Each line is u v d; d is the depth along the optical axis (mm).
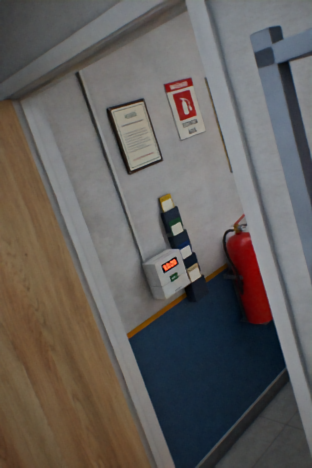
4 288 1590
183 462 2369
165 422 2294
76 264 1827
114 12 1116
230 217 2687
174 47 2419
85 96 2035
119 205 2144
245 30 914
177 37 2436
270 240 1068
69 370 1748
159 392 2273
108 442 1856
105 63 2114
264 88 592
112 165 2106
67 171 1962
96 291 1873
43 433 1675
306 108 890
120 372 1956
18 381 1617
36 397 1660
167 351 2318
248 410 2745
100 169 2078
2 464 1575
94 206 2050
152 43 2315
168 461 2125
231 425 2634
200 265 2502
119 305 2126
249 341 2770
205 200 2545
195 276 2395
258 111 965
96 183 2061
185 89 2460
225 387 2609
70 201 1818
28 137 1706
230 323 2656
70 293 1756
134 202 2205
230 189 2695
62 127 1953
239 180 1053
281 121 593
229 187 2689
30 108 1715
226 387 2615
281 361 2990
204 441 2479
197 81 2531
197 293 2390
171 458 2139
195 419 2438
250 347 2775
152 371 2247
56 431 1708
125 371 1960
